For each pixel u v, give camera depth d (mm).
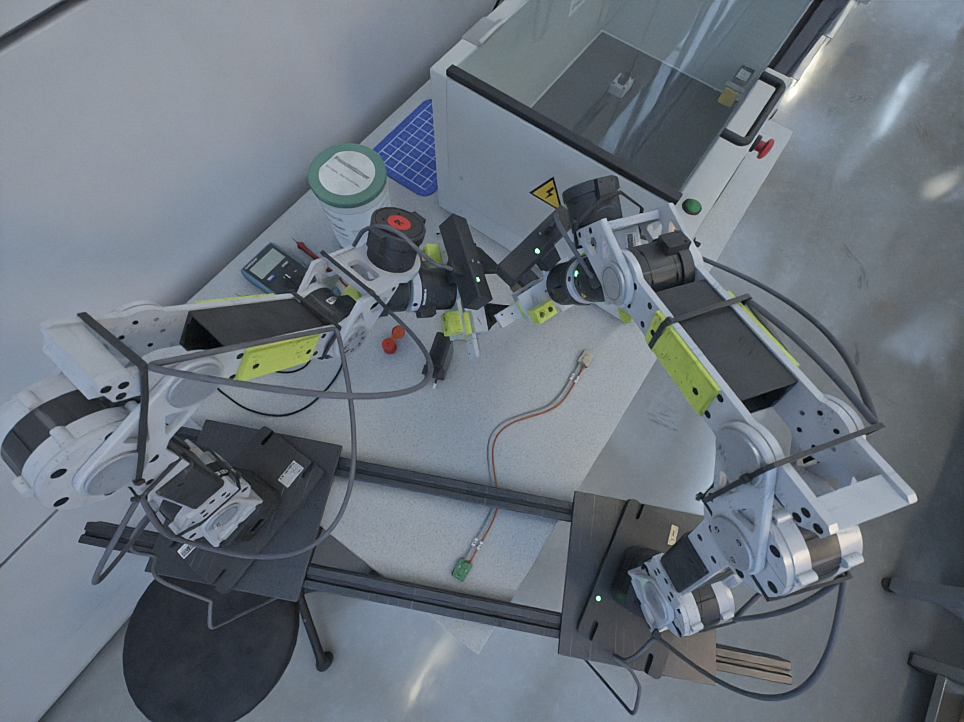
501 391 776
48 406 295
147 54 561
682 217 758
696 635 628
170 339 364
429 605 630
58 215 581
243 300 408
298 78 766
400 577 668
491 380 782
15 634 981
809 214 2053
